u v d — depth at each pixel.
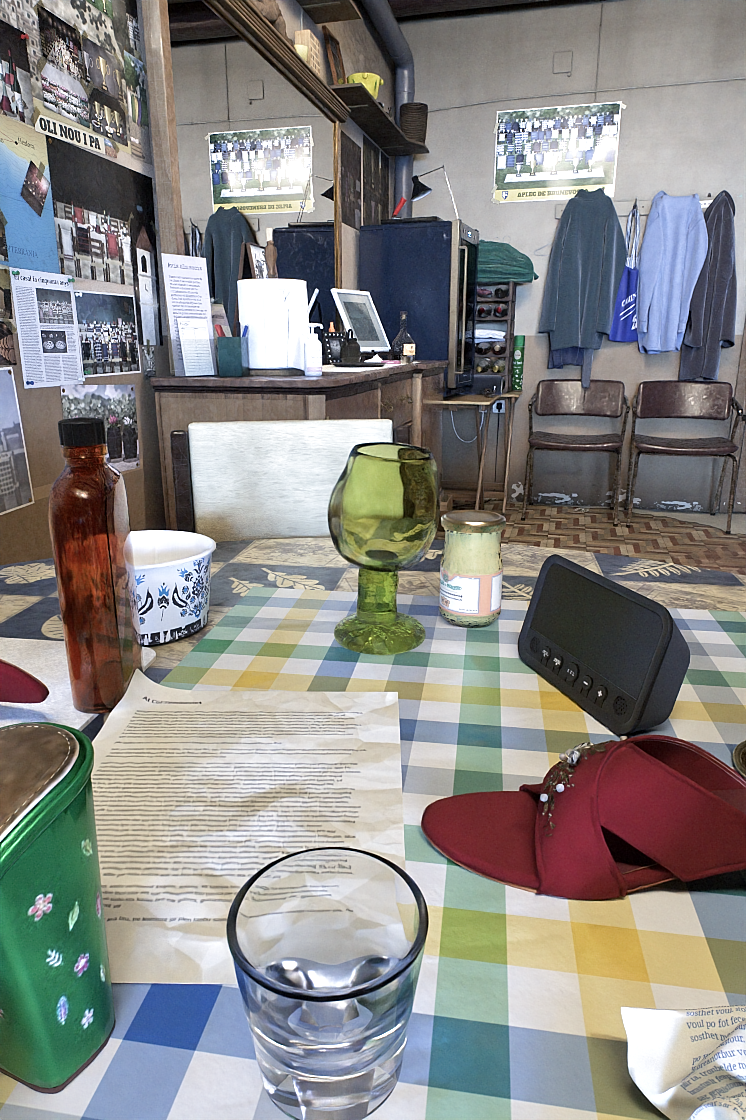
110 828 0.420
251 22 2.248
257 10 2.246
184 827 0.421
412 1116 0.264
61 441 0.517
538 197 4.299
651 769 0.361
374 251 3.725
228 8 2.129
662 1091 0.253
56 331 1.647
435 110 4.304
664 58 3.954
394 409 2.829
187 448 1.021
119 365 1.887
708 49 3.893
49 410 1.646
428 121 4.340
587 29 4.008
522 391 4.518
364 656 0.650
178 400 1.991
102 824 0.424
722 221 3.996
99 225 1.766
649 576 0.872
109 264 1.815
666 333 4.193
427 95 4.303
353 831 0.417
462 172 4.369
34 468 1.613
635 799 0.361
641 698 0.501
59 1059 0.269
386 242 3.692
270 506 1.055
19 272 1.508
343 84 3.110
